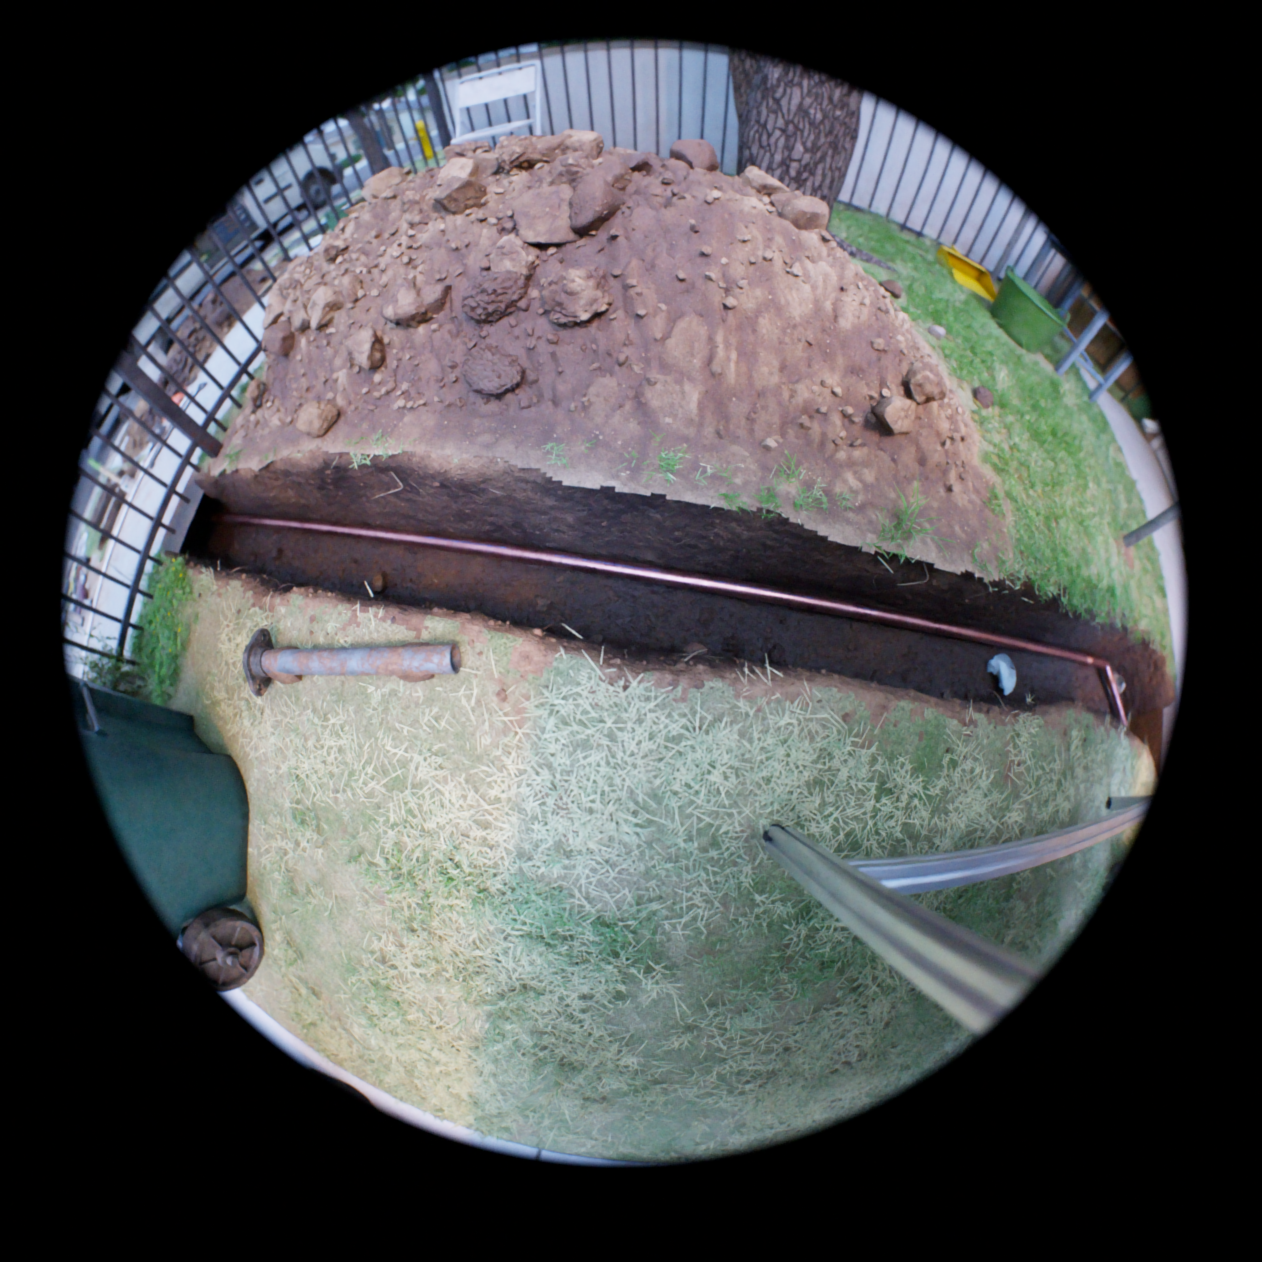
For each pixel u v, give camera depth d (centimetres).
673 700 57.6
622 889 49.0
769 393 66.5
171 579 68.1
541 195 47.5
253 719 55.6
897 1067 26.0
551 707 57.1
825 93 34.2
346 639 62.1
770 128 55.9
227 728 56.5
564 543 96.6
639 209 48.6
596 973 42.7
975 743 51.6
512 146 41.7
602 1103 32.3
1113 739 45.0
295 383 77.6
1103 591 55.7
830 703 56.2
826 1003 38.8
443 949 45.1
